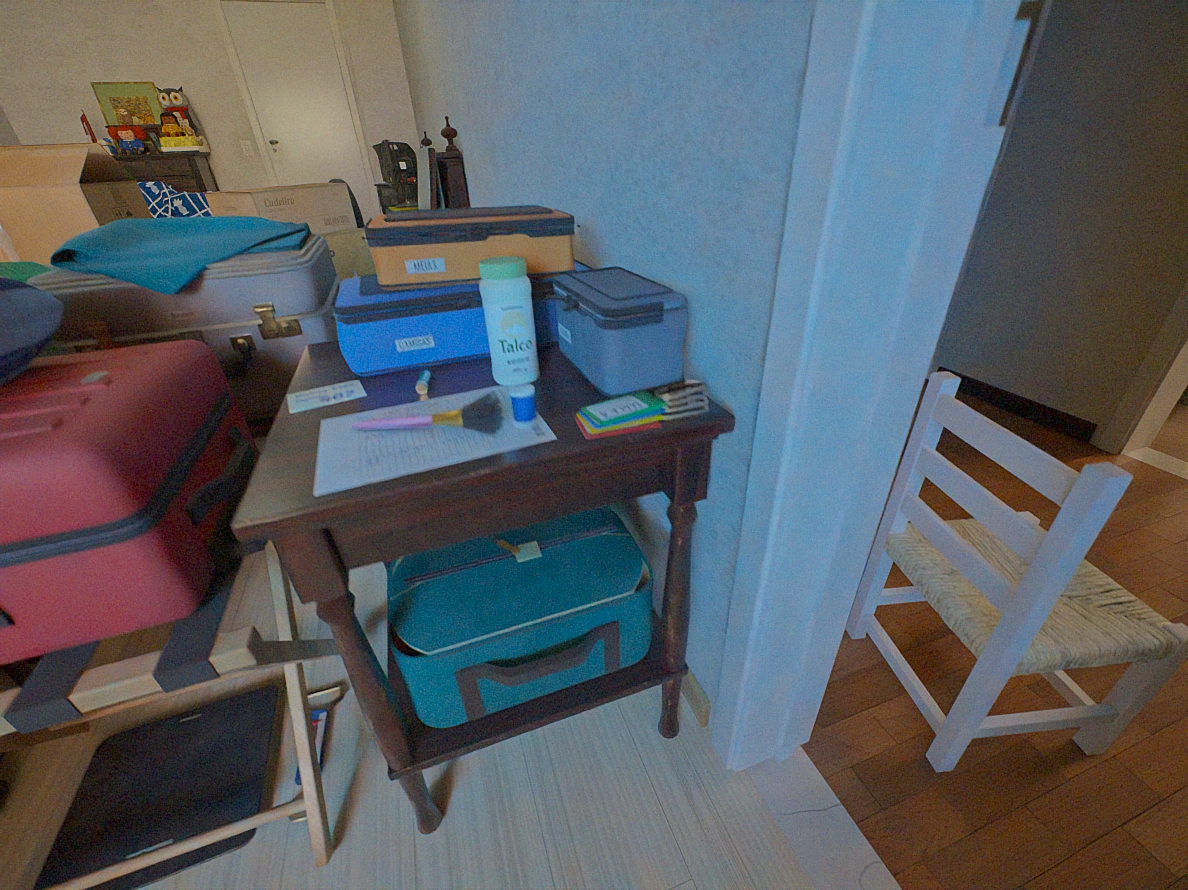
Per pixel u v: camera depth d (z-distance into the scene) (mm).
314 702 1008
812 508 585
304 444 551
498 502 551
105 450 456
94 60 4100
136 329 799
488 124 1685
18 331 567
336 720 974
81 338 781
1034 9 383
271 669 1078
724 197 563
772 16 445
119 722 989
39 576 467
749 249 541
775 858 757
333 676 1057
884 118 385
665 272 730
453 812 829
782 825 793
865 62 369
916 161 412
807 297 458
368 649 592
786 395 513
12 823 843
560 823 809
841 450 553
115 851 781
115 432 479
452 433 558
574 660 681
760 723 804
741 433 629
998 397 1941
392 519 517
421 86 3597
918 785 834
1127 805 797
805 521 592
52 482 435
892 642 981
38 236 1288
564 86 956
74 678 495
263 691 1007
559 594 702
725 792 837
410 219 675
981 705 753
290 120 4675
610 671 777
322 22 4437
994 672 713
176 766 888
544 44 1012
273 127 4659
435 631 659
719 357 641
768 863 752
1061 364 1737
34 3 3862
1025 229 1755
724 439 671
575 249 1094
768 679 744
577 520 826
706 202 598
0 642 483
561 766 883
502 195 1709
